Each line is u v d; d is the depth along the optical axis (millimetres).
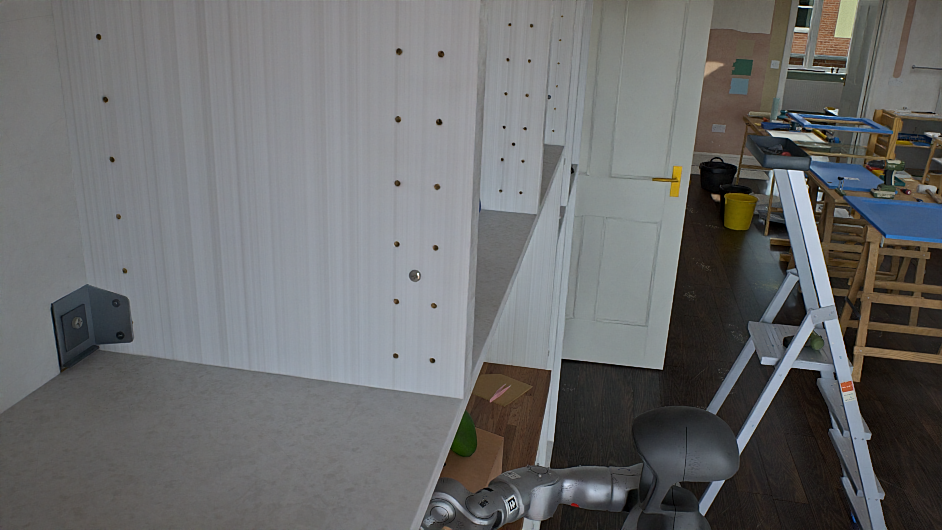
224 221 646
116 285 688
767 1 8324
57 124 634
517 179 1200
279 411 625
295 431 598
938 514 2946
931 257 6049
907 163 8586
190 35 598
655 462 969
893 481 3147
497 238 1085
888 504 2998
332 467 556
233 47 594
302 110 600
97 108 634
